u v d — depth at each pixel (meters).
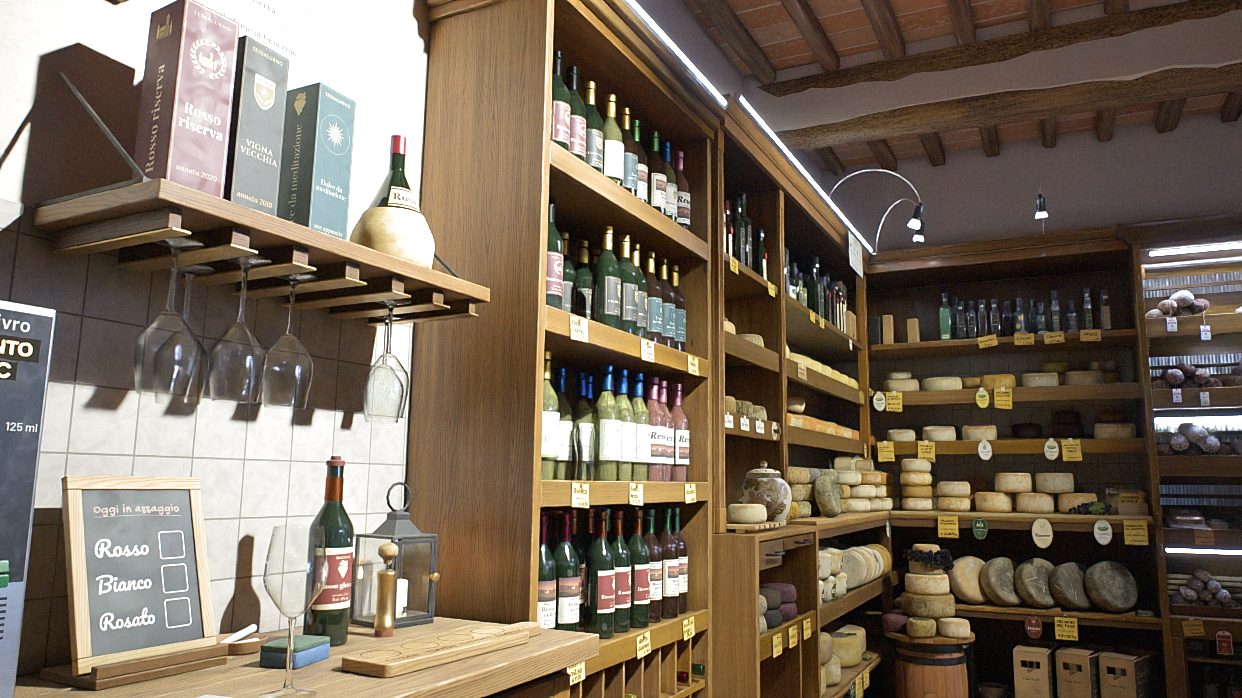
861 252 4.478
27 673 1.174
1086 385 4.206
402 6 1.974
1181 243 3.992
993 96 3.660
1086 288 4.650
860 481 4.233
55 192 1.256
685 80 2.484
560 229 2.425
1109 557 4.416
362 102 1.840
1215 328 3.956
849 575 3.814
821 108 3.994
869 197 5.294
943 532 4.274
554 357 2.350
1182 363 4.100
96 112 1.318
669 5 3.404
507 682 1.314
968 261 4.508
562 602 1.923
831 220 4.028
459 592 1.777
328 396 1.697
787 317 3.813
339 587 1.432
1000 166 4.963
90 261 1.290
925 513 4.352
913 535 4.876
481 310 1.858
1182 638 3.781
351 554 1.464
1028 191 4.873
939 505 4.401
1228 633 3.701
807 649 3.102
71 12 1.291
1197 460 3.914
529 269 1.815
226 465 1.481
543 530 1.896
